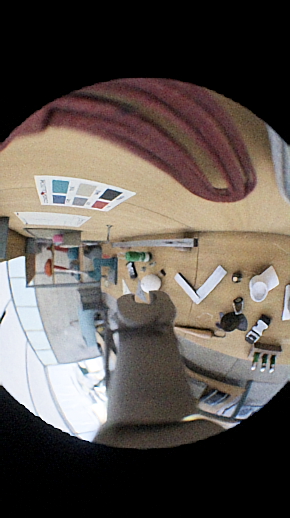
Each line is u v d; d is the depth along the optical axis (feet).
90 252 5.204
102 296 11.786
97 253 5.272
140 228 1.926
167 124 0.174
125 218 1.364
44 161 0.252
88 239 3.911
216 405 1.809
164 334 0.340
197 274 1.760
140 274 2.773
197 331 1.587
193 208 0.878
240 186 0.244
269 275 0.762
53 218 1.153
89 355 11.066
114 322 3.977
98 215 1.227
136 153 0.226
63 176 0.424
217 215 0.914
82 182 0.528
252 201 0.478
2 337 2.189
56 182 0.457
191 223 1.340
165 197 0.754
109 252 3.963
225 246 1.416
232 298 1.317
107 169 0.443
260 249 1.018
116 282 3.599
